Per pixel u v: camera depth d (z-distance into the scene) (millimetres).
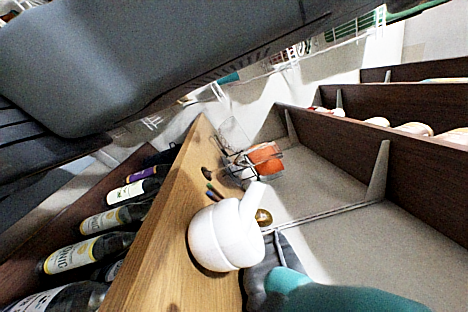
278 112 1092
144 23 84
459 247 377
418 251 396
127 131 1054
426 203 389
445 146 278
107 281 428
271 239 321
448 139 328
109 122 126
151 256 160
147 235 179
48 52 92
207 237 197
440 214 370
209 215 220
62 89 104
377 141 417
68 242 459
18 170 131
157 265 161
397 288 356
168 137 1126
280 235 406
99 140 176
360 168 566
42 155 137
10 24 86
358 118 866
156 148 1169
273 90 1009
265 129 1176
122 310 117
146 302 133
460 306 308
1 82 110
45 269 366
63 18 85
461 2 668
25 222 679
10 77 104
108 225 456
